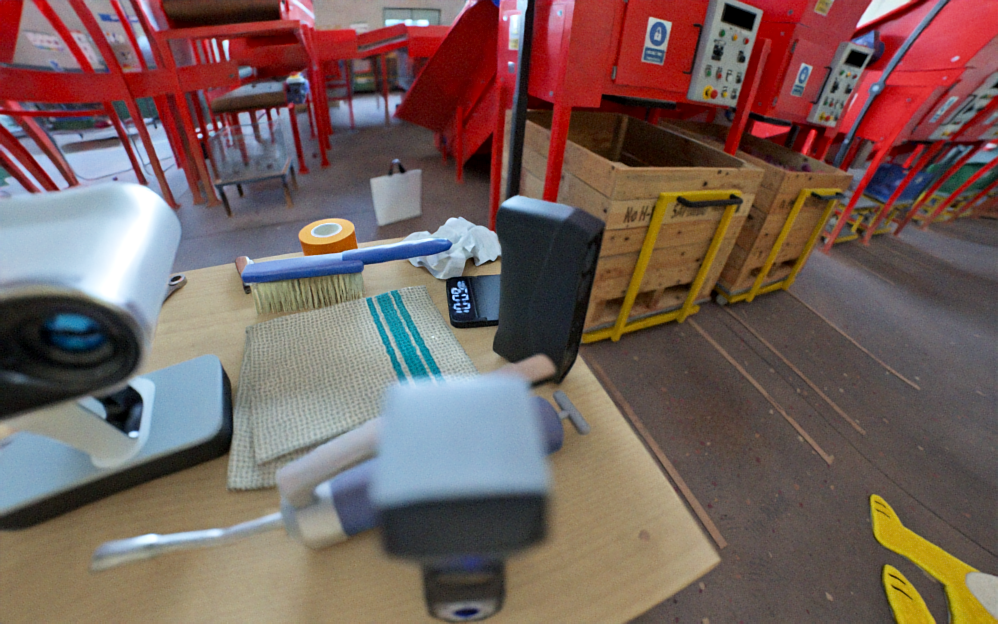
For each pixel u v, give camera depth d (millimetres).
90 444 208
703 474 1175
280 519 226
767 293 2150
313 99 3205
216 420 276
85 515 228
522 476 92
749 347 1726
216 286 489
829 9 1301
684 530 259
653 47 1121
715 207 1387
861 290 2275
